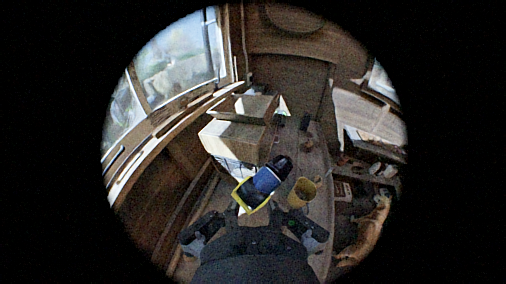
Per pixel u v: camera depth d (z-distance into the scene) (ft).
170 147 0.939
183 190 1.371
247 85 2.124
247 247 0.209
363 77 1.408
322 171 1.574
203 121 1.540
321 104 2.316
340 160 2.743
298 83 2.278
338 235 2.641
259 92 1.313
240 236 0.221
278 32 1.397
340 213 3.212
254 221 1.145
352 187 3.889
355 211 3.101
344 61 1.428
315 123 2.557
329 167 1.615
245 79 2.013
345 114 2.316
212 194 1.389
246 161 0.953
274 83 2.483
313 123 2.555
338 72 1.682
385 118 1.704
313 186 1.112
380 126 1.941
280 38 1.492
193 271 0.663
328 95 2.082
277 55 1.925
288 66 2.049
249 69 2.138
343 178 4.096
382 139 1.984
